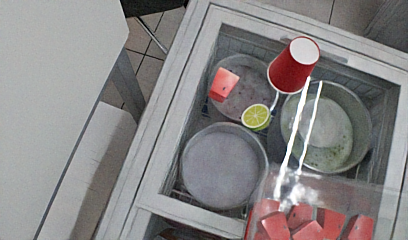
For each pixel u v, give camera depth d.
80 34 0.475
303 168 0.789
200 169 0.822
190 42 0.719
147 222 0.641
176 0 1.097
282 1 1.724
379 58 0.718
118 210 0.627
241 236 0.619
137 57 1.627
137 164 0.650
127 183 0.640
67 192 1.225
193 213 0.630
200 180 0.812
